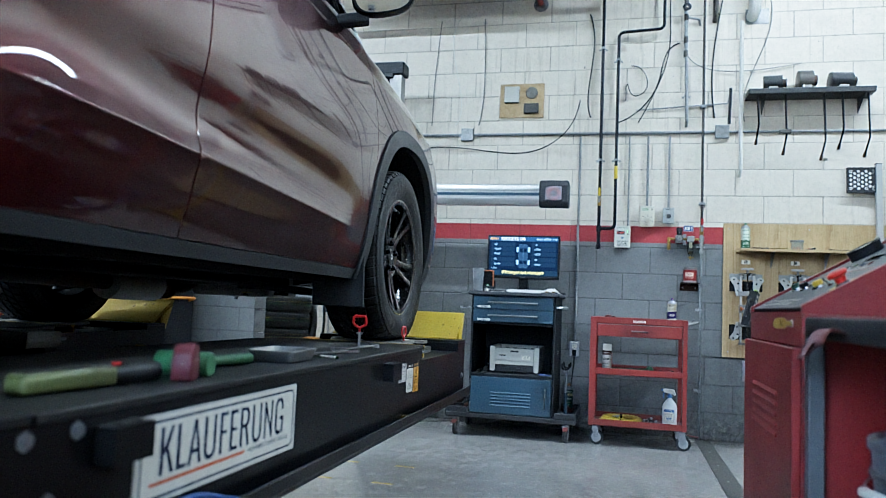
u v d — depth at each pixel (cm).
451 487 372.6
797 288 191.4
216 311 651.6
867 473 141.1
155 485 114.9
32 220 120.6
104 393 113.2
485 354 582.1
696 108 570.9
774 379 163.0
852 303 144.3
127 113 136.9
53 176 121.7
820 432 139.6
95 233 136.3
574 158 589.6
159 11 145.5
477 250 601.4
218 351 206.6
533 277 567.3
